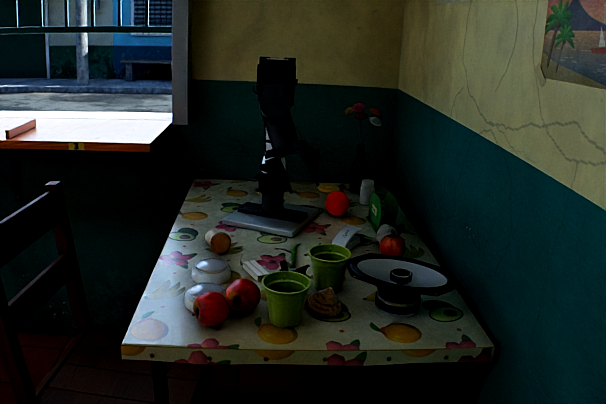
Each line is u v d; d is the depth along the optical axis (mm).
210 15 1787
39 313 2124
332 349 944
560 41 781
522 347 881
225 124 1912
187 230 1439
